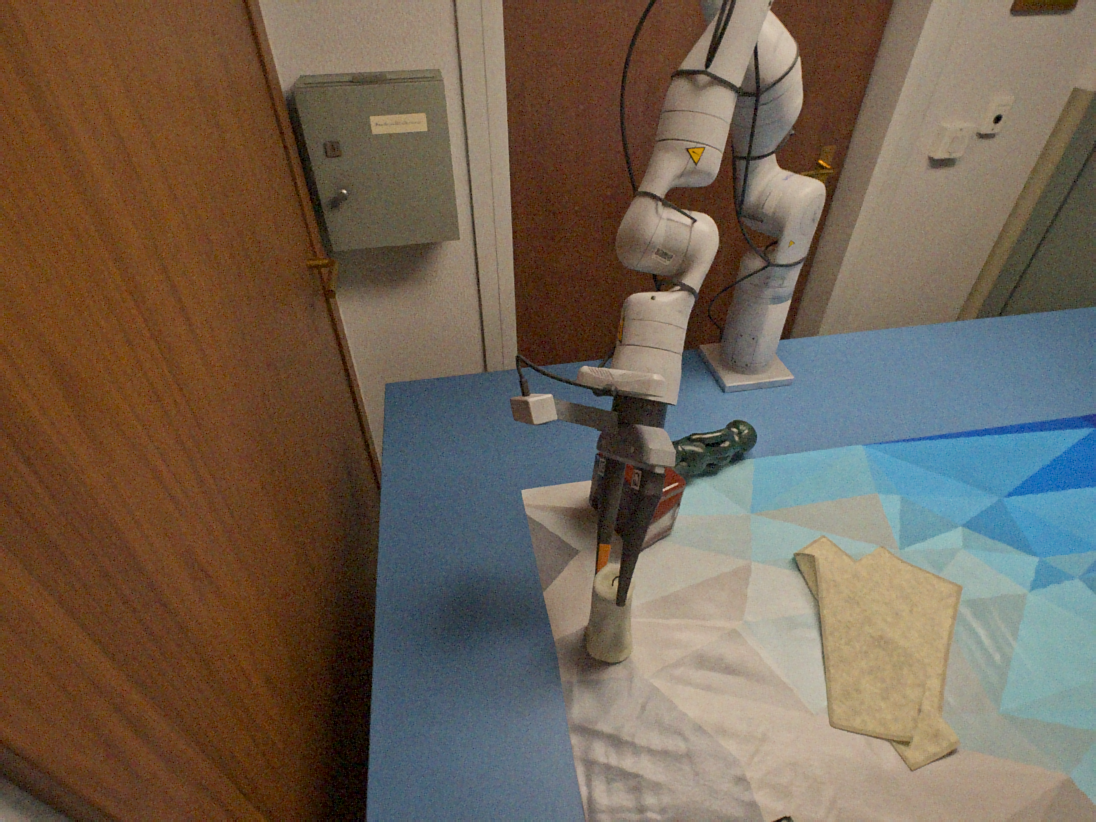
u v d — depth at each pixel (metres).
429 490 0.874
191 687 0.458
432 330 1.515
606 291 1.664
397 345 1.522
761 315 0.976
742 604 0.729
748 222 0.919
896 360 1.118
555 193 1.457
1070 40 1.359
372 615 1.243
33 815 0.305
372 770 0.592
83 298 0.385
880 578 0.748
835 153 1.535
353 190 1.150
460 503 0.855
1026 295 1.600
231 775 0.506
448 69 1.153
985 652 0.682
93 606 0.355
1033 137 1.501
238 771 0.520
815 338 1.175
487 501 0.857
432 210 1.205
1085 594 0.738
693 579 0.756
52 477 0.334
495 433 0.968
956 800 0.570
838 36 1.354
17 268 0.328
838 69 1.401
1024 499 0.856
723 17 0.551
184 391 0.513
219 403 0.585
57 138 0.380
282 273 0.887
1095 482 0.880
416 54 1.126
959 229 1.638
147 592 0.415
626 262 0.625
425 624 0.711
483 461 0.919
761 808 0.565
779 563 0.774
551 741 0.612
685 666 0.670
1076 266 1.465
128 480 0.409
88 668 0.331
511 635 0.700
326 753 0.787
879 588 0.735
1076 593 0.740
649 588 0.747
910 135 1.419
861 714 0.626
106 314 0.409
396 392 1.051
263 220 0.823
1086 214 1.427
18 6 0.358
